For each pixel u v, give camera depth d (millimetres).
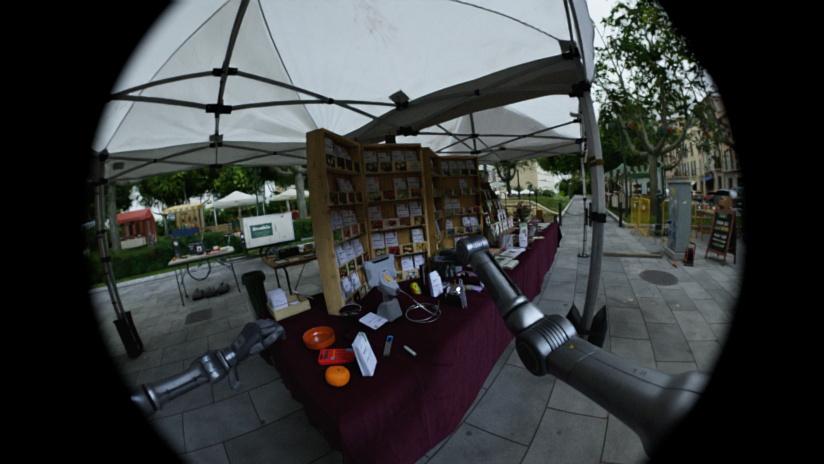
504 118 3302
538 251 1830
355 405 435
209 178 16051
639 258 2694
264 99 1666
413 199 1373
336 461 675
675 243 2196
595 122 931
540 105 2266
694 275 1504
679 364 638
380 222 1253
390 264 919
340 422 382
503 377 1238
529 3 658
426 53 1273
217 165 1759
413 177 1347
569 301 2050
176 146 1417
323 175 844
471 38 1081
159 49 514
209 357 370
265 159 2282
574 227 6262
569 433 658
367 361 552
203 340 1530
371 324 843
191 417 624
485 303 949
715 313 741
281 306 894
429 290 1160
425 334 756
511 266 1334
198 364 333
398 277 1319
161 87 811
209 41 829
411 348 678
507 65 1227
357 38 1181
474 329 850
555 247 3110
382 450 465
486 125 3610
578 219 7895
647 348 966
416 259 1390
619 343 1171
